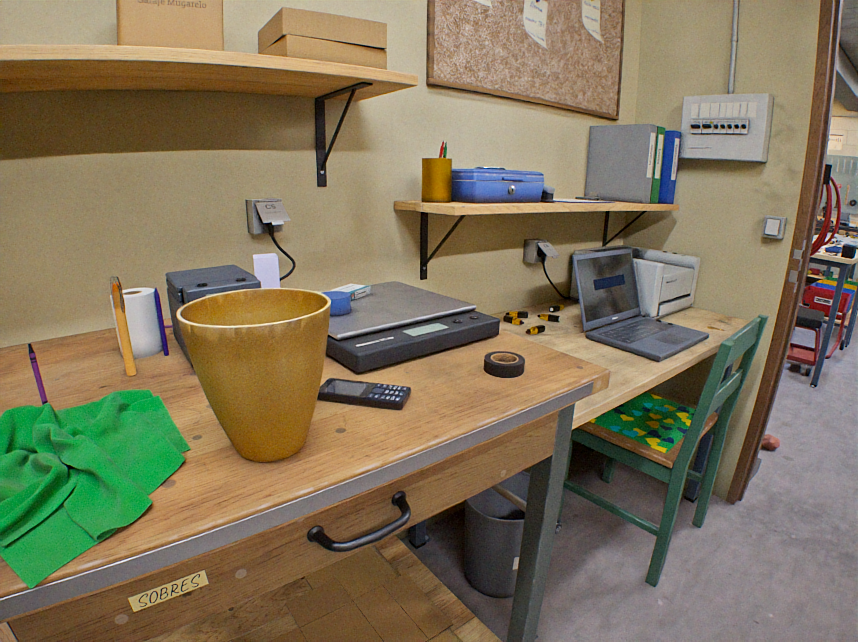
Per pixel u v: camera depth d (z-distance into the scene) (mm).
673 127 1635
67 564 314
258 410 423
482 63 1232
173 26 660
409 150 1190
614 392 975
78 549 329
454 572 1425
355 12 1000
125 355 645
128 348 645
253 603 1106
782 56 1276
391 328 768
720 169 1532
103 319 867
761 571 1354
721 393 1242
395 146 1163
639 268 1466
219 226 961
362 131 1098
